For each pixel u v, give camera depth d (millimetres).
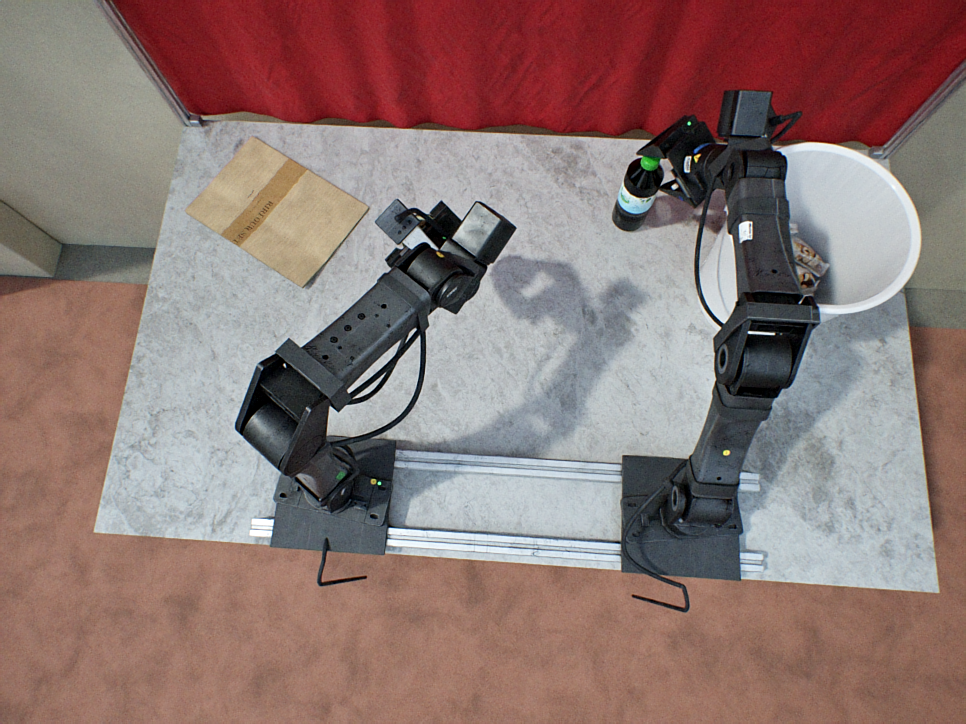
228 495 1131
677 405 1157
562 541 1069
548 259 1239
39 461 1952
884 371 1166
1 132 1567
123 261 2136
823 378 1165
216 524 1118
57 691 1778
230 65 1210
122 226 2006
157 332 1216
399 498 1123
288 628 1810
